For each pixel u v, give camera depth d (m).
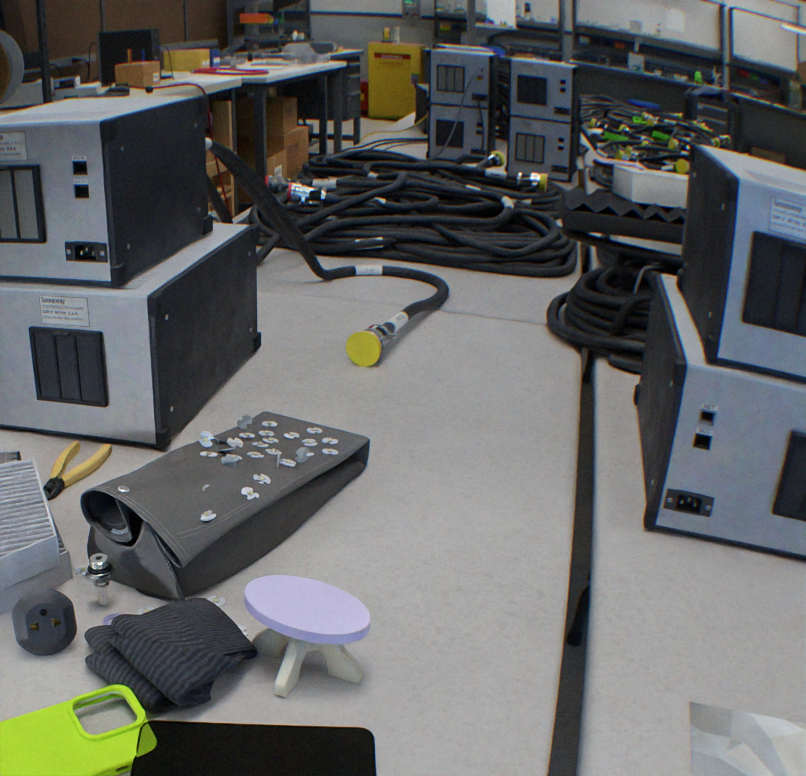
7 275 1.001
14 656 0.744
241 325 1.200
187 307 1.019
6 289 0.992
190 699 0.666
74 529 0.902
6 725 0.654
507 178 2.058
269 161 4.913
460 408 1.100
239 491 0.819
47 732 0.648
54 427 1.069
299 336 1.325
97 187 0.901
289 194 1.770
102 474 0.994
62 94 3.665
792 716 0.626
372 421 1.076
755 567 0.795
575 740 1.644
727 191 0.661
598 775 0.601
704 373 0.752
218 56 5.150
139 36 4.121
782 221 0.653
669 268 1.295
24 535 0.794
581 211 1.189
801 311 0.682
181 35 5.508
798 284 0.672
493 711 0.662
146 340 0.963
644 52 8.069
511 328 1.342
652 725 0.636
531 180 2.027
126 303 0.948
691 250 0.866
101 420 1.039
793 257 0.662
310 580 0.713
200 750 0.631
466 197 1.900
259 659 0.727
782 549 0.800
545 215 1.763
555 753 1.621
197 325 1.057
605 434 1.035
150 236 0.997
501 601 0.773
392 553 0.842
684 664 0.689
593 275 1.357
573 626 1.854
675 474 0.813
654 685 0.672
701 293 0.802
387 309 1.420
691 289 0.861
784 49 7.278
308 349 1.279
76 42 4.392
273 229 1.813
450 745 0.637
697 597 0.762
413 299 1.462
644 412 0.996
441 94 2.555
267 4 9.492
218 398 1.147
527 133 2.404
